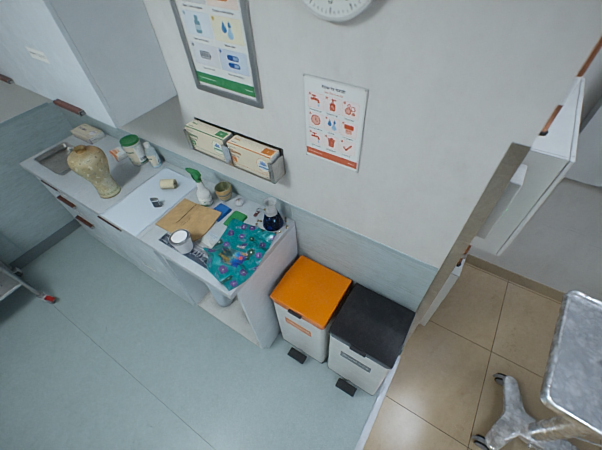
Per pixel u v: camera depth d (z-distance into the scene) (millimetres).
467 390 1840
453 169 898
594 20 552
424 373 1909
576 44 585
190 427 1769
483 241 1232
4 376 1984
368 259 1447
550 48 608
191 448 1704
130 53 1144
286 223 1552
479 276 2330
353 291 1570
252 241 1464
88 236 2721
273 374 1935
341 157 1095
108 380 1946
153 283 2390
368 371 1547
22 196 2333
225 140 1322
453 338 2040
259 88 1084
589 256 1843
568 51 597
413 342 2032
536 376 1876
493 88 707
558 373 1042
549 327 2065
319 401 1830
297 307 1529
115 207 1666
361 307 1506
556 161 896
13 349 2095
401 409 1789
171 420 1794
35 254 2566
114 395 1890
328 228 1453
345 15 738
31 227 2468
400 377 1899
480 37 656
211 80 1193
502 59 661
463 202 955
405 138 915
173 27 1119
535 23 596
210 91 1230
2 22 1125
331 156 1119
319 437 1716
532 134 727
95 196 1730
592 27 559
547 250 1967
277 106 1105
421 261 1248
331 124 1020
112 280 2420
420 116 844
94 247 2639
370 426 1739
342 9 732
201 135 1366
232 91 1171
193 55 1154
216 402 1846
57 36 979
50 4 905
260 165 1277
